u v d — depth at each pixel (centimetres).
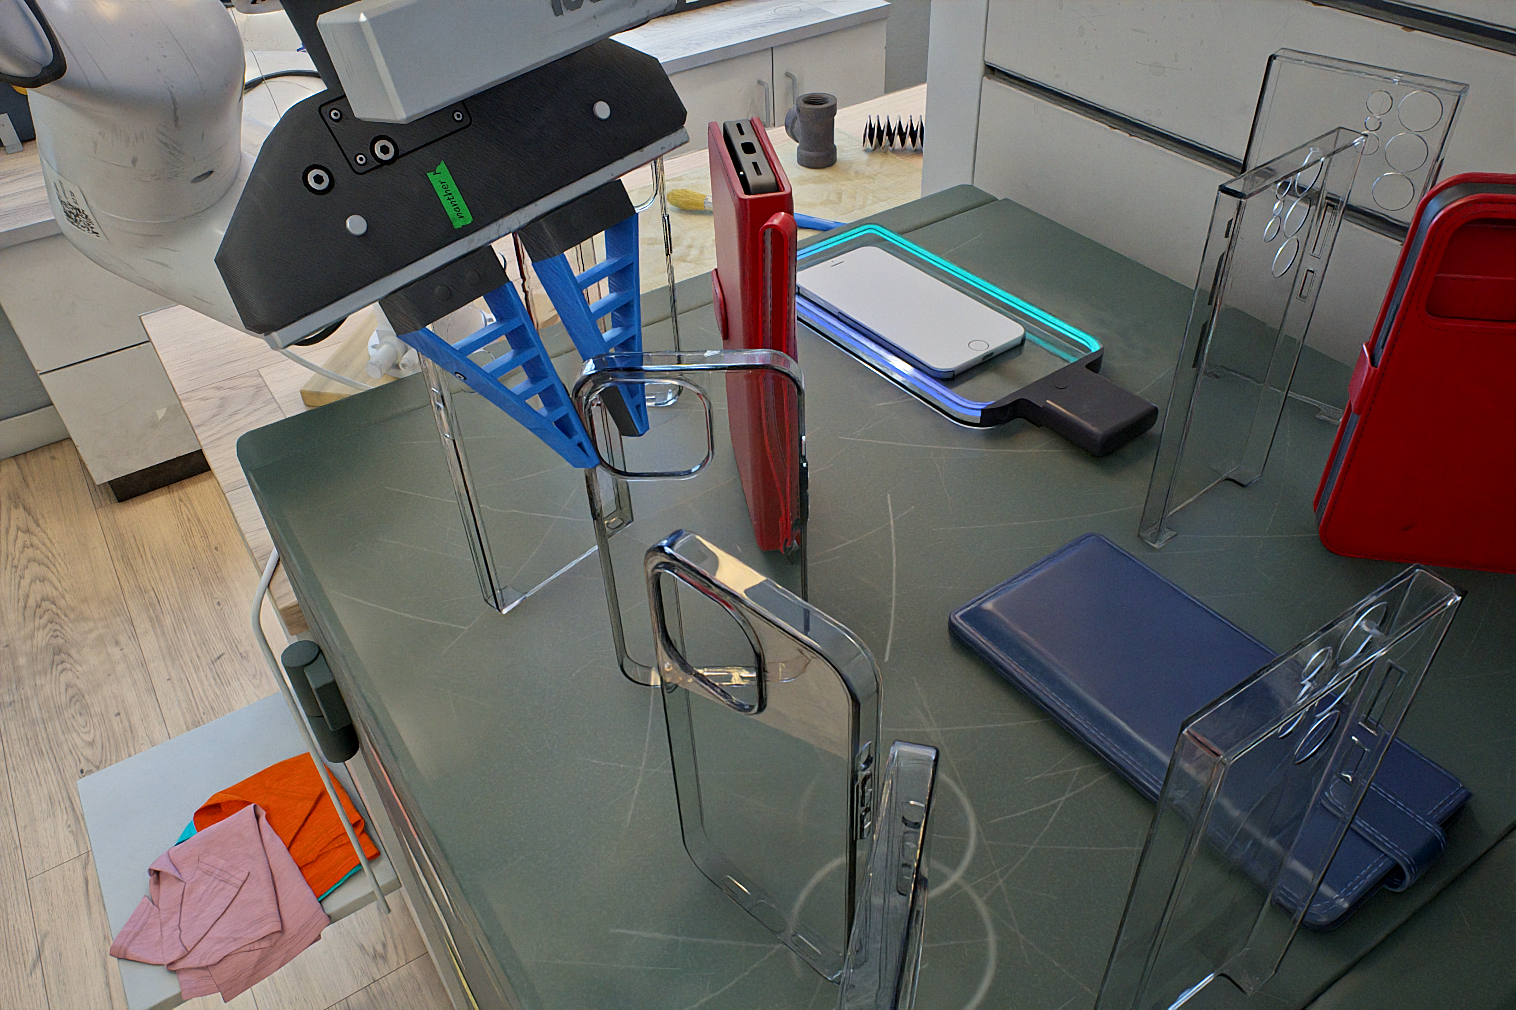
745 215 41.3
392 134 32.2
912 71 346.7
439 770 43.2
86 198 51.2
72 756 192.7
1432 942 36.3
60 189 51.6
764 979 36.3
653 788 42.2
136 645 212.2
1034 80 76.3
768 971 36.5
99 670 207.7
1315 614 47.5
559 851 40.3
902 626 47.9
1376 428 45.7
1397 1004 34.9
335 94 31.3
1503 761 41.5
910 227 76.0
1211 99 65.2
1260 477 54.5
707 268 122.6
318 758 96.1
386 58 25.9
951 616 47.1
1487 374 43.3
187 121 47.2
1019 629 45.2
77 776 189.4
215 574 226.5
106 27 43.9
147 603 220.8
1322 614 47.5
